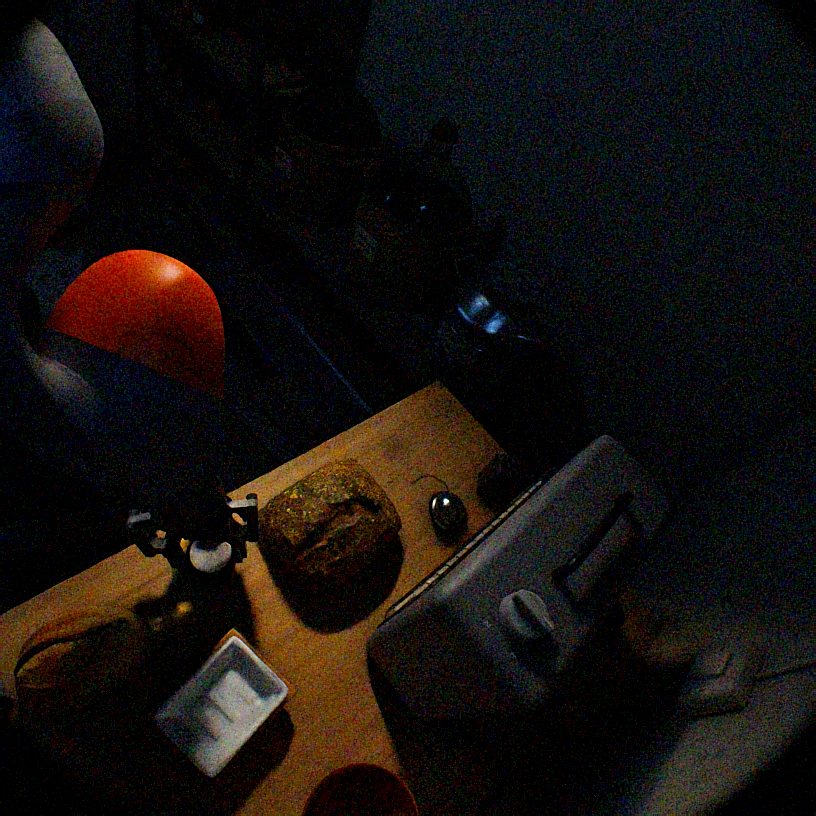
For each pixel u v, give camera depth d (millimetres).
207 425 361
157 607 501
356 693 512
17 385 246
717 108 881
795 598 475
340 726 485
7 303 236
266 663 473
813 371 931
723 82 851
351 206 1474
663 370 1197
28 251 252
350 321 1730
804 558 526
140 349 287
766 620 488
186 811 387
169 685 457
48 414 255
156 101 1970
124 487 375
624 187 1093
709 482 1141
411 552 642
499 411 1584
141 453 309
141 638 440
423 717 479
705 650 539
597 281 1241
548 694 325
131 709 430
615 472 481
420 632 389
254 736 427
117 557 518
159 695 448
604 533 396
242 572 557
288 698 458
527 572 379
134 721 424
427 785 471
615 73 998
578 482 457
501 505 737
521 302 1046
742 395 1068
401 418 781
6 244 233
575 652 349
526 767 510
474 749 509
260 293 1663
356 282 1345
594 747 535
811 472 704
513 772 503
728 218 952
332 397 1479
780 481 783
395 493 691
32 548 1038
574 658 347
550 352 1439
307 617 549
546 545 401
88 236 1964
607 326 1269
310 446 1177
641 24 912
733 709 400
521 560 384
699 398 1152
